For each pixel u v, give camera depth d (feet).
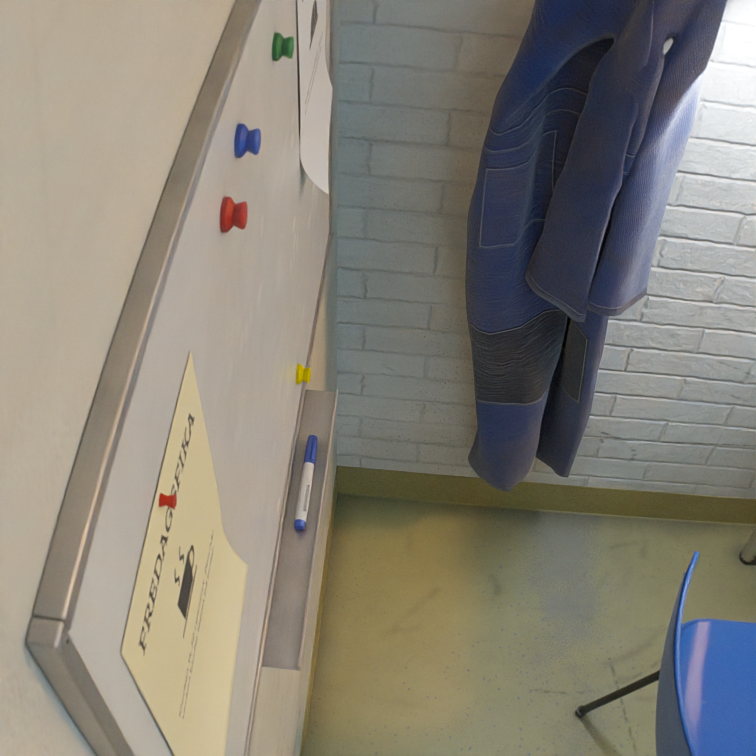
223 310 2.548
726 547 8.064
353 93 5.324
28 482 1.383
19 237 1.270
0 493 1.279
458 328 6.676
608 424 7.328
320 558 7.070
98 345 1.668
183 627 2.312
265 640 3.844
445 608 7.650
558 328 6.085
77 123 1.437
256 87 2.668
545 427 7.235
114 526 1.707
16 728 1.360
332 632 7.484
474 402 7.248
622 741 7.026
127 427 1.748
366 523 8.077
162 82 1.877
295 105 3.458
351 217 6.008
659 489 7.913
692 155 5.442
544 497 8.091
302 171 3.846
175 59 1.949
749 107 5.152
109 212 1.651
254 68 2.604
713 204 5.694
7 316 1.258
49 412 1.453
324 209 4.820
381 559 7.885
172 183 1.992
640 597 7.763
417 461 7.848
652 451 7.539
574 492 8.009
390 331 6.747
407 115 5.412
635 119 4.478
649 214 4.992
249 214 2.785
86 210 1.531
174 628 2.216
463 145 5.540
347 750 6.919
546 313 5.980
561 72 4.806
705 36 4.282
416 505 8.201
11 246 1.246
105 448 1.599
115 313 1.750
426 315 6.605
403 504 8.201
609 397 7.095
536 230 5.519
